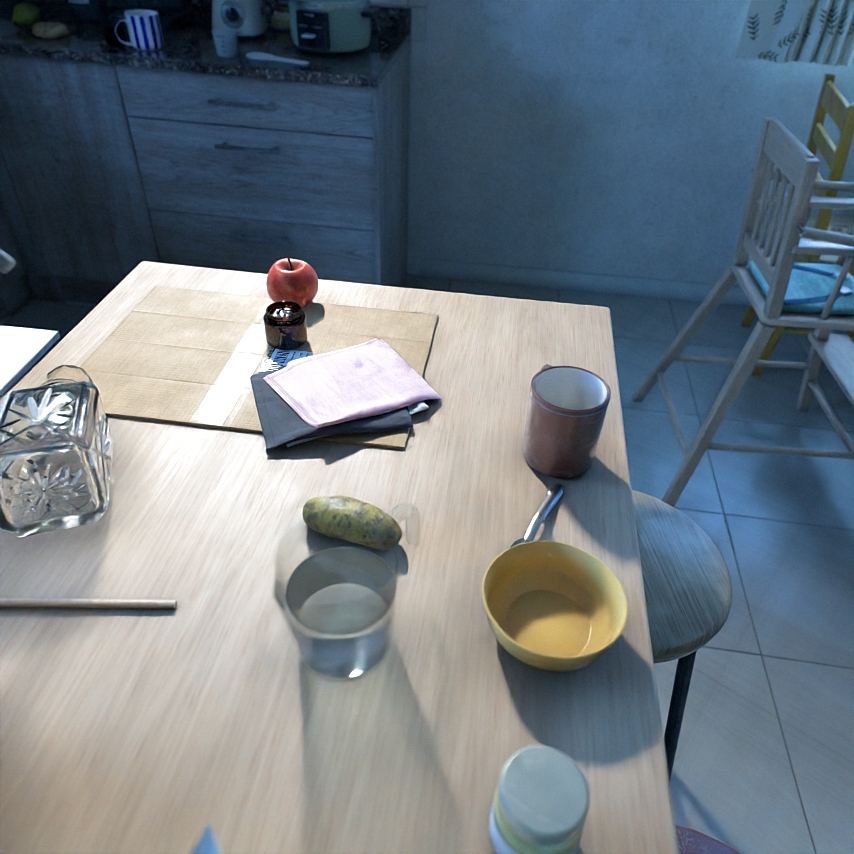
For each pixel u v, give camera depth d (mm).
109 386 864
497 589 632
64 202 2434
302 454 788
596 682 584
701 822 1374
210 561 667
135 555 670
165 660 586
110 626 610
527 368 935
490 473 774
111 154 2306
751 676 1619
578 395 786
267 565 666
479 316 1035
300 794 509
